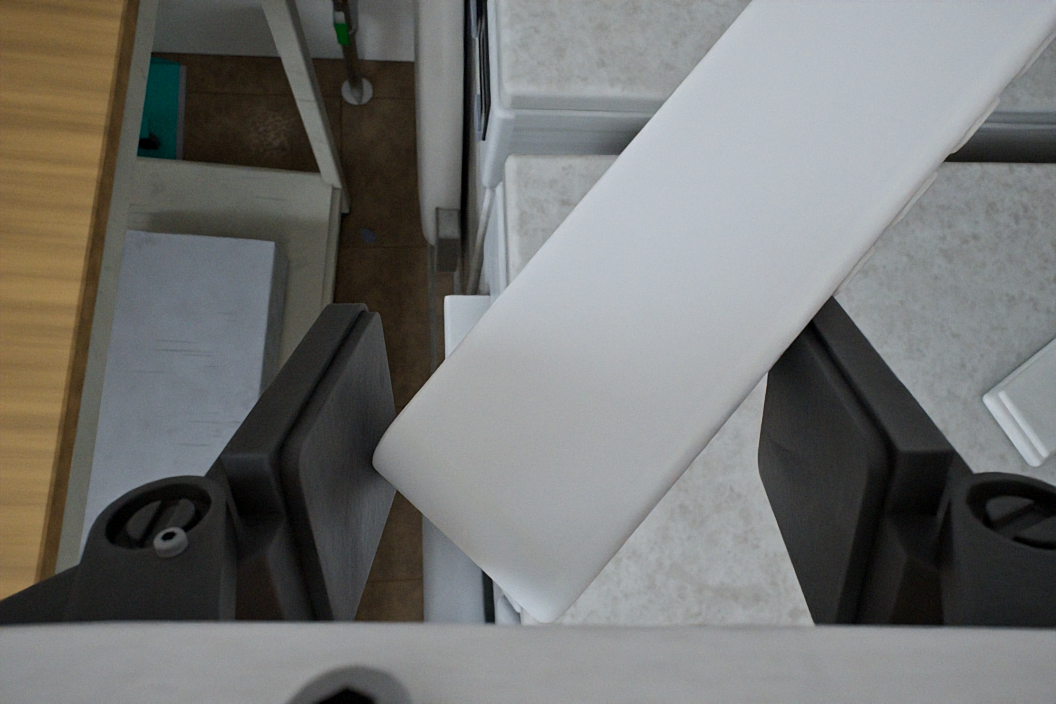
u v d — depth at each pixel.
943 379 0.357
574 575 0.090
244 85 1.364
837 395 0.080
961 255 0.371
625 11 0.367
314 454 0.080
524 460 0.092
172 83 1.341
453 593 0.496
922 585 0.068
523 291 0.095
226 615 0.060
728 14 0.376
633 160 0.096
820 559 0.087
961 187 0.378
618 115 0.381
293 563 0.078
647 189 0.095
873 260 0.363
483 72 0.404
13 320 0.353
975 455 0.352
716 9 0.375
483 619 0.490
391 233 1.356
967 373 0.360
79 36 0.382
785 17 0.096
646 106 0.372
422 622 1.245
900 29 0.094
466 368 0.095
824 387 0.084
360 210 1.355
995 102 0.103
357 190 1.361
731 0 0.377
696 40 0.370
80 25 0.383
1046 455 0.349
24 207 0.363
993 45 0.092
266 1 0.747
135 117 0.411
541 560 0.090
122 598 0.059
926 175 0.092
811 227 0.092
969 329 0.364
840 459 0.080
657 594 0.319
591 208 0.096
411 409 0.095
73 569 0.070
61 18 0.382
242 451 0.073
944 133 0.092
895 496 0.072
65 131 0.372
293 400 0.081
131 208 1.148
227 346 1.035
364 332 0.099
